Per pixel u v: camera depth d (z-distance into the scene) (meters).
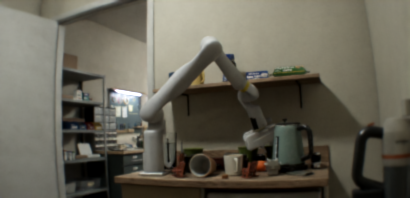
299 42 1.733
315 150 1.647
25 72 2.175
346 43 1.630
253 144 1.562
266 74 1.646
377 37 1.370
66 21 2.505
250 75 1.673
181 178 1.360
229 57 1.743
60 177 2.436
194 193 1.321
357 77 1.596
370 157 1.536
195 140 1.927
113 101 4.183
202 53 1.403
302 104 1.705
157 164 1.480
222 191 1.324
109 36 4.245
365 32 1.590
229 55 1.744
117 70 4.385
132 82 4.718
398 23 0.923
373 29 1.449
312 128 1.674
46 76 2.360
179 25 2.027
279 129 1.426
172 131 1.989
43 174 2.243
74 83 3.563
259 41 1.822
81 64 3.694
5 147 1.961
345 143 1.598
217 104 1.891
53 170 2.337
